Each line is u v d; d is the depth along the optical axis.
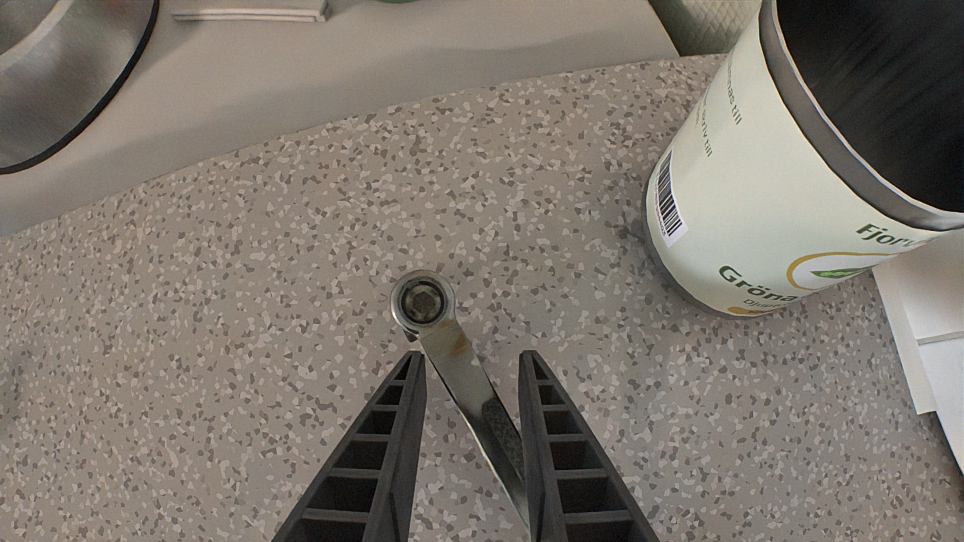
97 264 0.186
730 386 0.172
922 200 0.115
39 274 0.185
